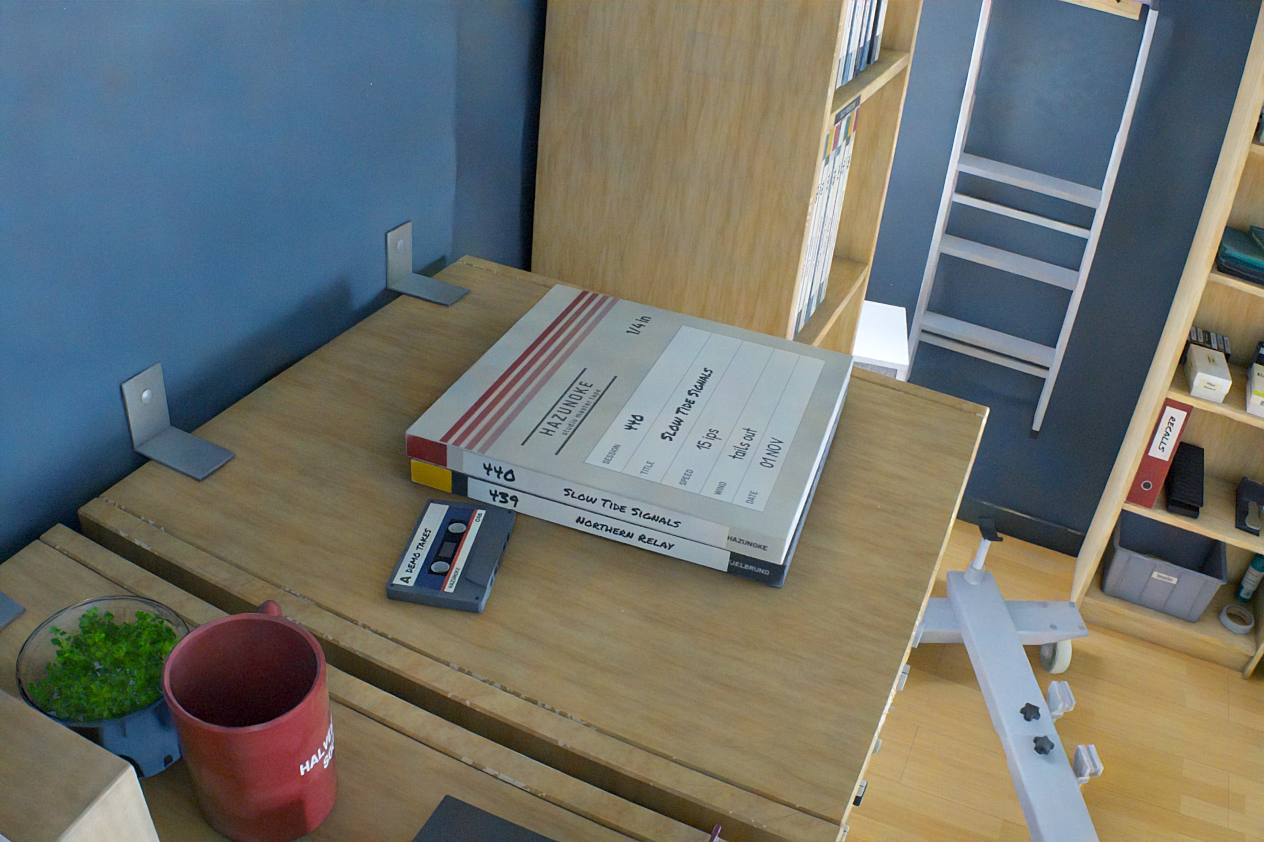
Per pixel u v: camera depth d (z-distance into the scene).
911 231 2.861
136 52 0.658
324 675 0.485
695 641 0.665
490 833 0.481
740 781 0.572
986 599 2.571
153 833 0.398
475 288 1.061
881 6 1.273
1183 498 2.550
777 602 0.703
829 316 1.425
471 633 0.653
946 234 2.763
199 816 0.512
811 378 0.876
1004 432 3.009
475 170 1.131
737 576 0.723
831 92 1.034
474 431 0.764
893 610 0.705
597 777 0.584
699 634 0.671
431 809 0.537
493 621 0.664
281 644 0.519
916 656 2.666
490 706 0.603
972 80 2.506
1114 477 2.787
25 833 0.339
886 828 2.193
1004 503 3.111
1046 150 2.596
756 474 0.751
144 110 0.684
